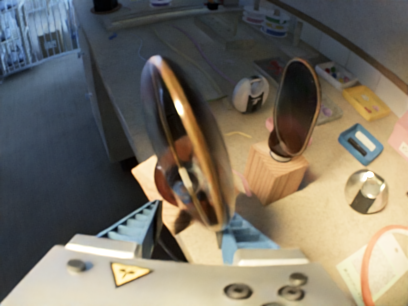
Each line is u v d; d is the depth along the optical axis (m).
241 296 0.067
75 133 1.569
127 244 0.100
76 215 1.211
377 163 0.416
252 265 0.084
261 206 0.359
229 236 0.125
